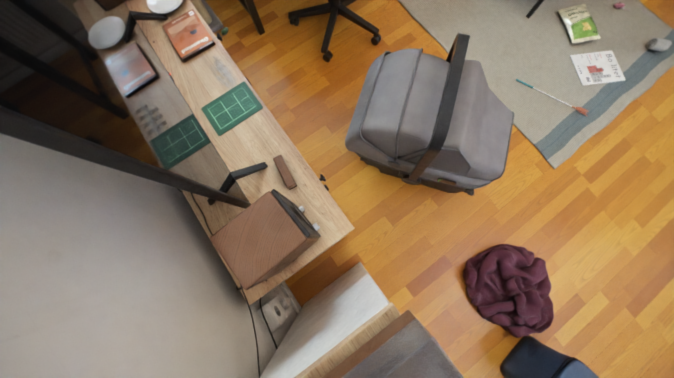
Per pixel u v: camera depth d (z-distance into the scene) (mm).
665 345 1022
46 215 359
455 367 1031
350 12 1311
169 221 639
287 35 1422
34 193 362
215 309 580
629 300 1068
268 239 468
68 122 223
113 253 425
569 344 1037
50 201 378
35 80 216
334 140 1272
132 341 357
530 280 1016
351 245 1155
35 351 254
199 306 537
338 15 1445
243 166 746
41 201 365
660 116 1260
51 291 304
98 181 500
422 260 1132
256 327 688
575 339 1041
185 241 648
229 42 1421
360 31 1416
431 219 1172
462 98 761
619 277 1091
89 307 334
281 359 525
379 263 1134
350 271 1055
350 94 1328
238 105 789
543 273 1039
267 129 771
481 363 1032
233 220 478
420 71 808
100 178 510
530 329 1010
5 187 329
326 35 1301
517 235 1145
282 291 1052
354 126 873
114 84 361
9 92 183
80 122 239
